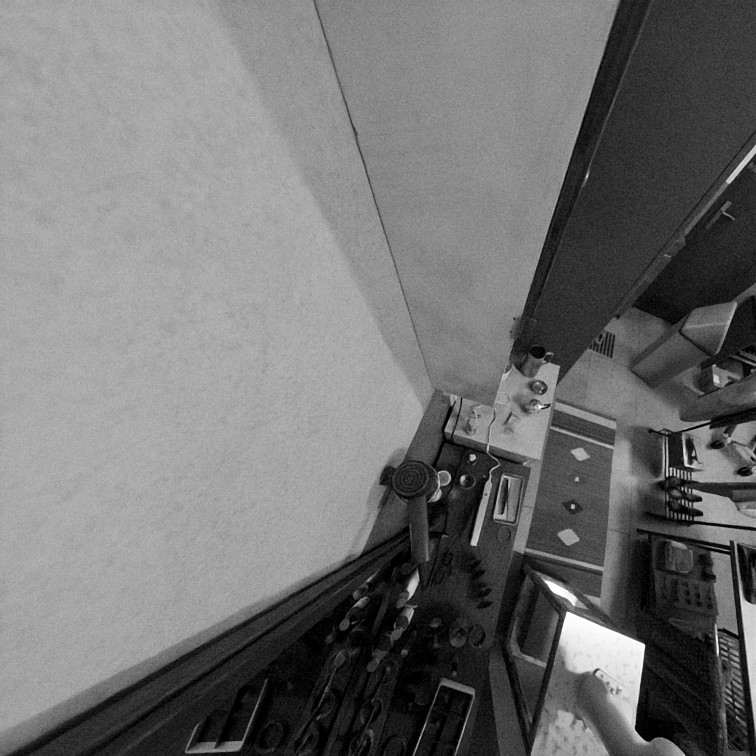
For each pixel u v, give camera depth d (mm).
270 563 238
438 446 960
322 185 170
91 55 80
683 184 496
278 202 146
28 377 87
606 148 476
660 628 1328
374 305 271
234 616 214
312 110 149
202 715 161
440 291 302
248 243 138
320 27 139
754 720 916
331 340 224
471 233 226
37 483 95
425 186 200
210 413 146
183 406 133
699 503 2065
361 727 662
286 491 228
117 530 122
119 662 141
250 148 126
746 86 378
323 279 195
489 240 228
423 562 405
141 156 95
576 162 166
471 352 412
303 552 286
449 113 158
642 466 2056
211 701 164
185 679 155
